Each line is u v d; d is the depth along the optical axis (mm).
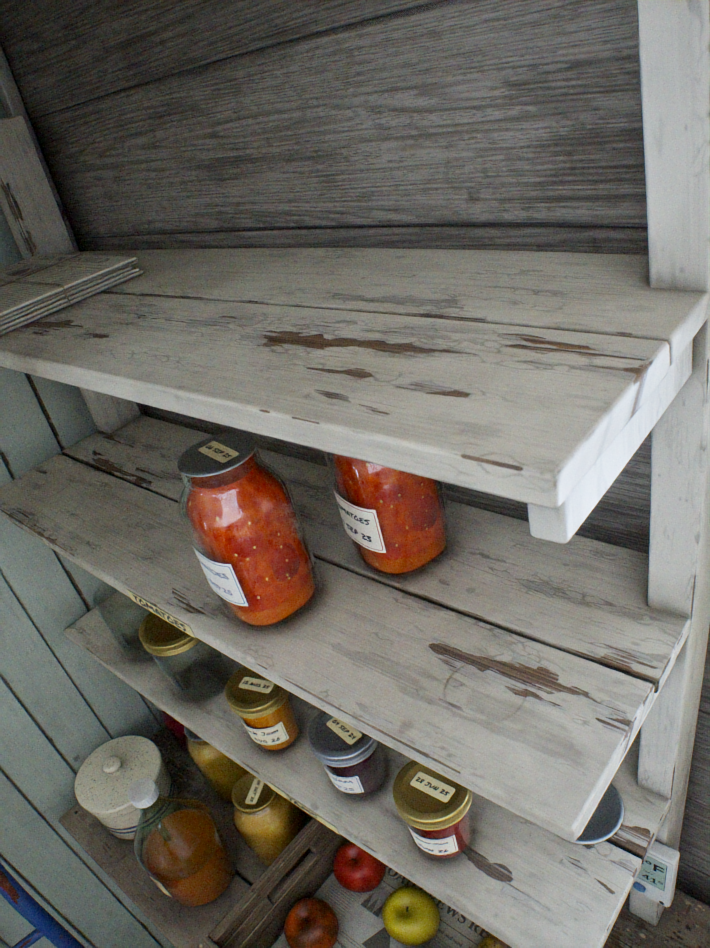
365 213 641
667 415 448
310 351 426
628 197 480
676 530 491
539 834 663
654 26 331
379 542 614
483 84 501
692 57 328
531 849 651
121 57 734
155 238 875
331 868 972
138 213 873
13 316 637
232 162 715
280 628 615
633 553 604
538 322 396
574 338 367
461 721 491
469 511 709
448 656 548
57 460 1014
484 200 556
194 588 689
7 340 610
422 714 504
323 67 581
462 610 592
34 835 1150
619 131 458
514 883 626
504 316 413
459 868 650
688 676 569
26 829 1135
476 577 622
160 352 484
